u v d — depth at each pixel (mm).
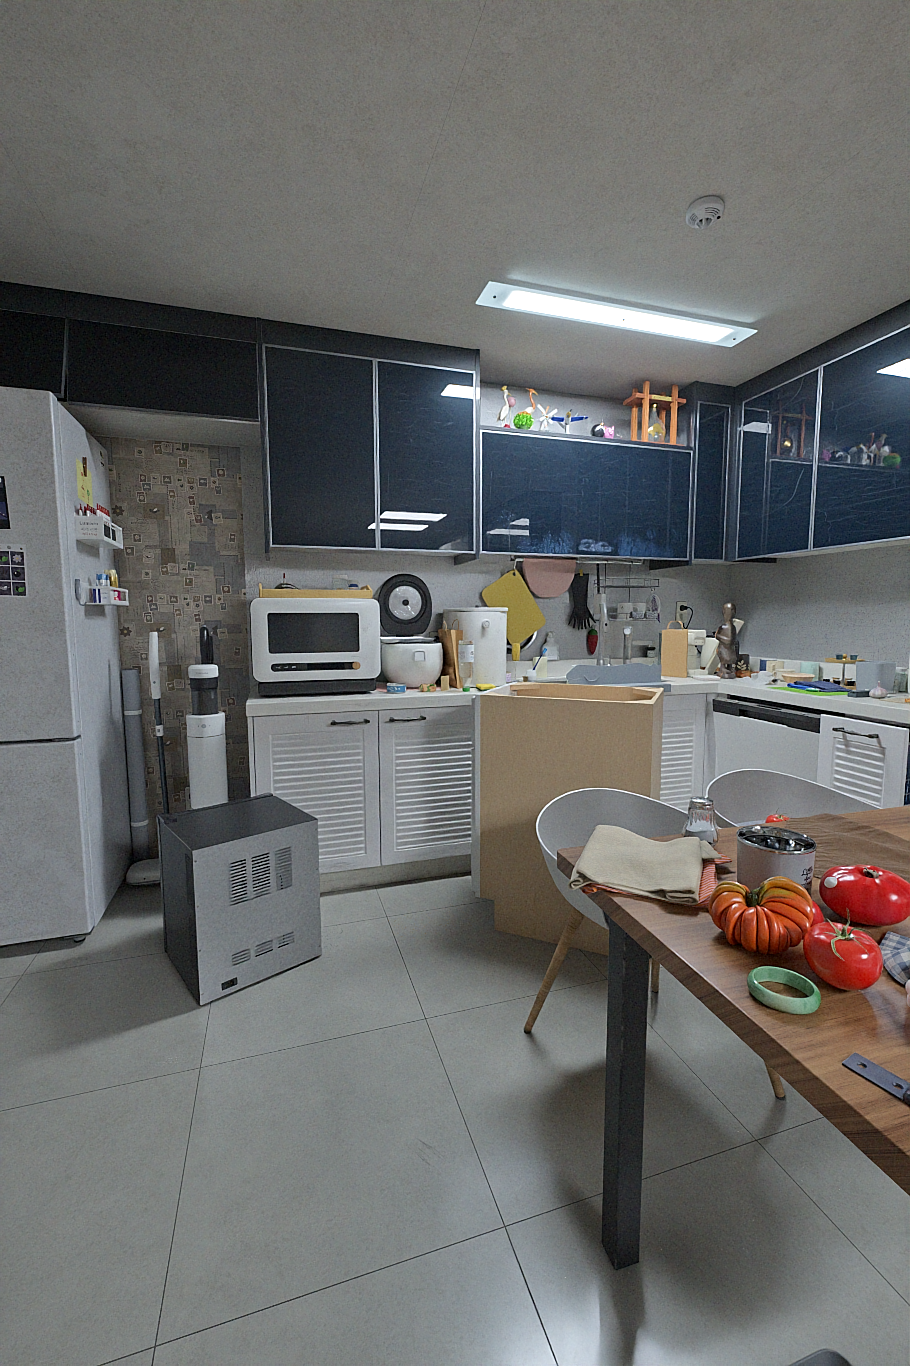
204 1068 1484
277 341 2350
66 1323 947
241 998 1757
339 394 2439
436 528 2620
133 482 2539
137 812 2599
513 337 2492
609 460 2848
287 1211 1125
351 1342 921
